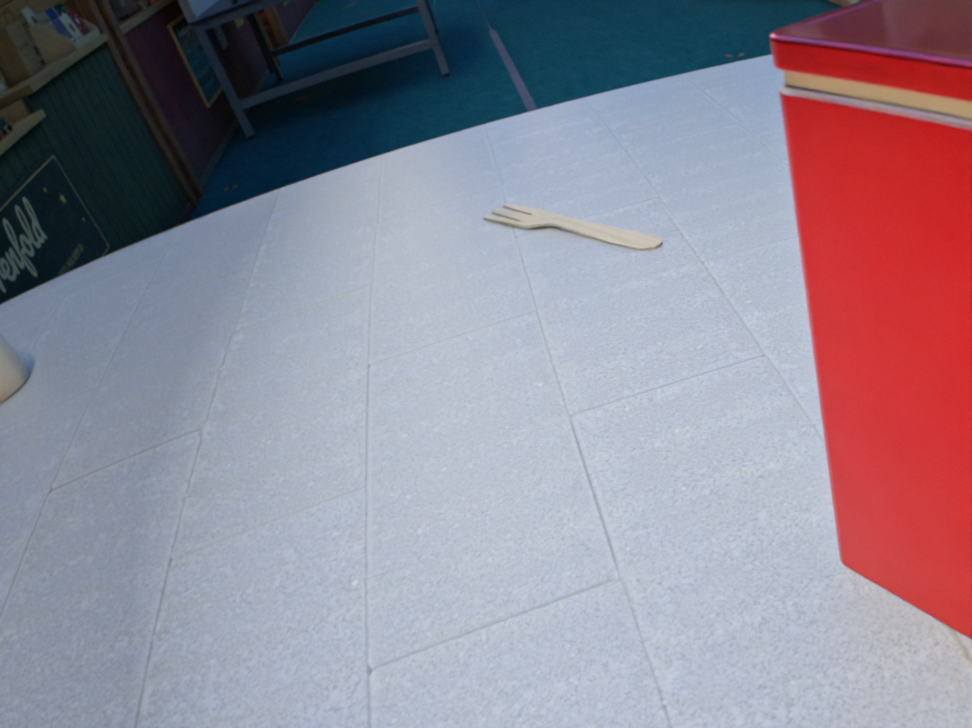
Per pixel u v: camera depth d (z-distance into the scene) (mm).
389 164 635
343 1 7780
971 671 254
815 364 223
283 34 6176
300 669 277
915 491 230
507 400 374
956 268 168
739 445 336
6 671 290
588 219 504
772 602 279
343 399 391
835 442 241
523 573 298
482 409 372
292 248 538
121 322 500
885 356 202
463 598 293
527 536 311
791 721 248
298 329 450
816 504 309
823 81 160
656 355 388
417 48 4248
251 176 3653
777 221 476
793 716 249
